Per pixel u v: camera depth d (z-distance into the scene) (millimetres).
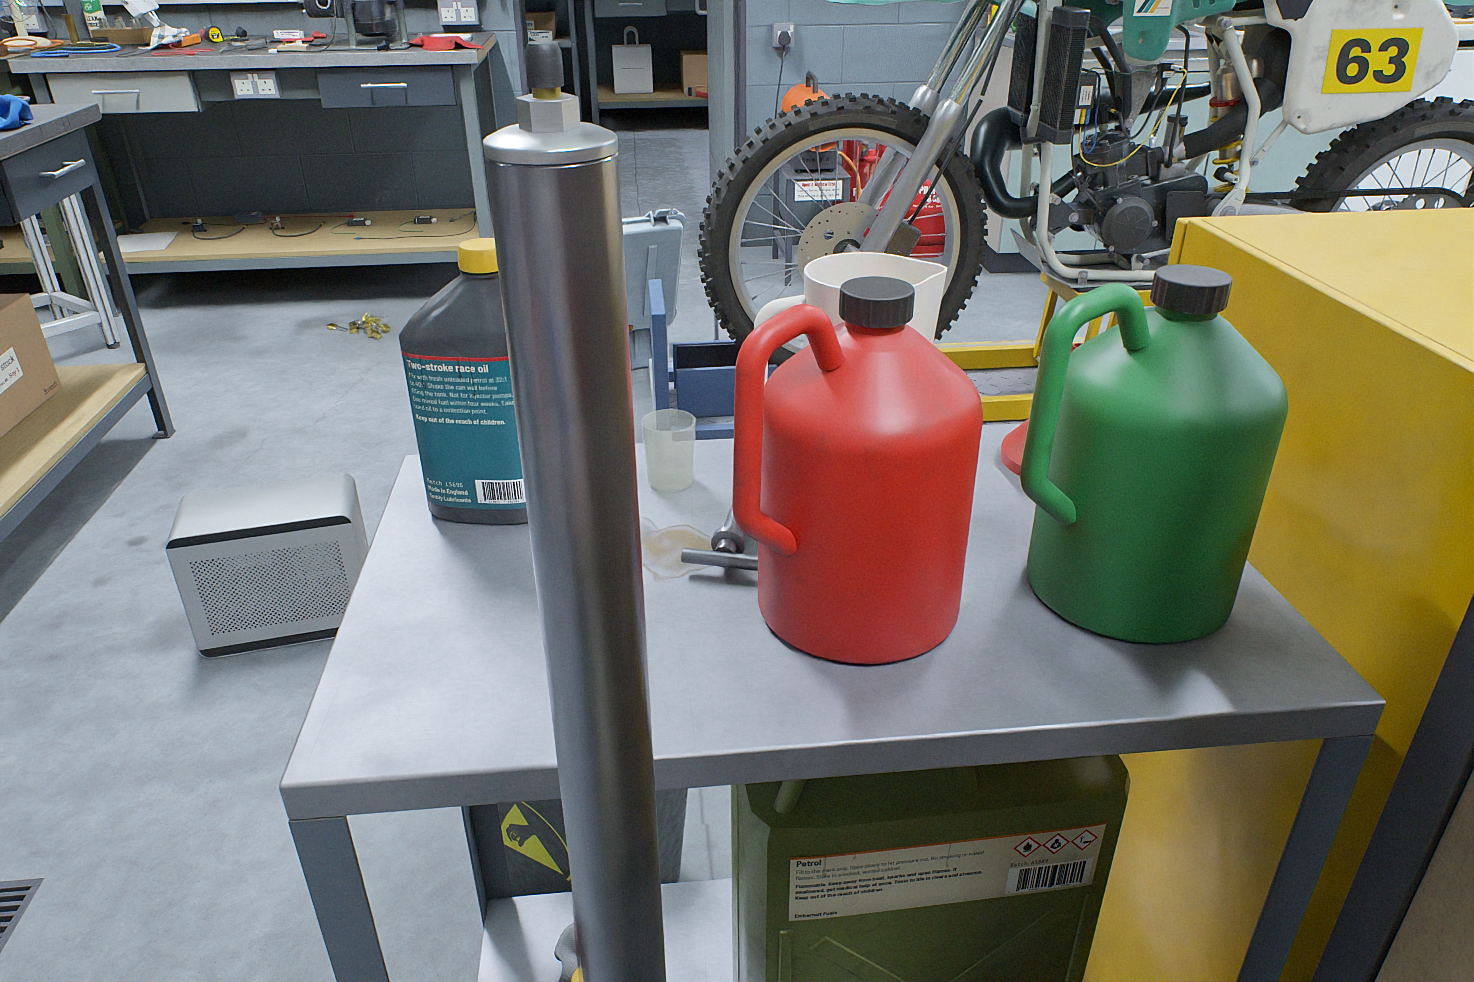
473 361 809
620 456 376
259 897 1581
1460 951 623
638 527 403
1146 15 2139
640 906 489
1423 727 638
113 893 1590
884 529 660
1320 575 813
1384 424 734
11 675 2050
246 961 1484
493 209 335
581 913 494
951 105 2233
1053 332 640
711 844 1664
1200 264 959
